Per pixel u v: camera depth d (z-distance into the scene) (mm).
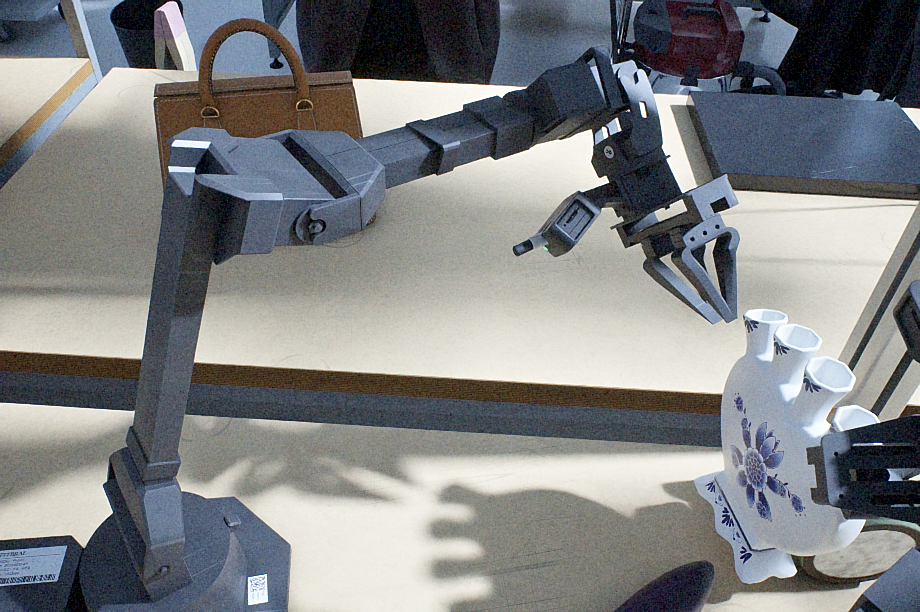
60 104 1452
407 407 964
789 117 1372
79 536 737
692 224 582
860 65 2535
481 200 1195
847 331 989
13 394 1021
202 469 800
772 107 1400
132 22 3058
